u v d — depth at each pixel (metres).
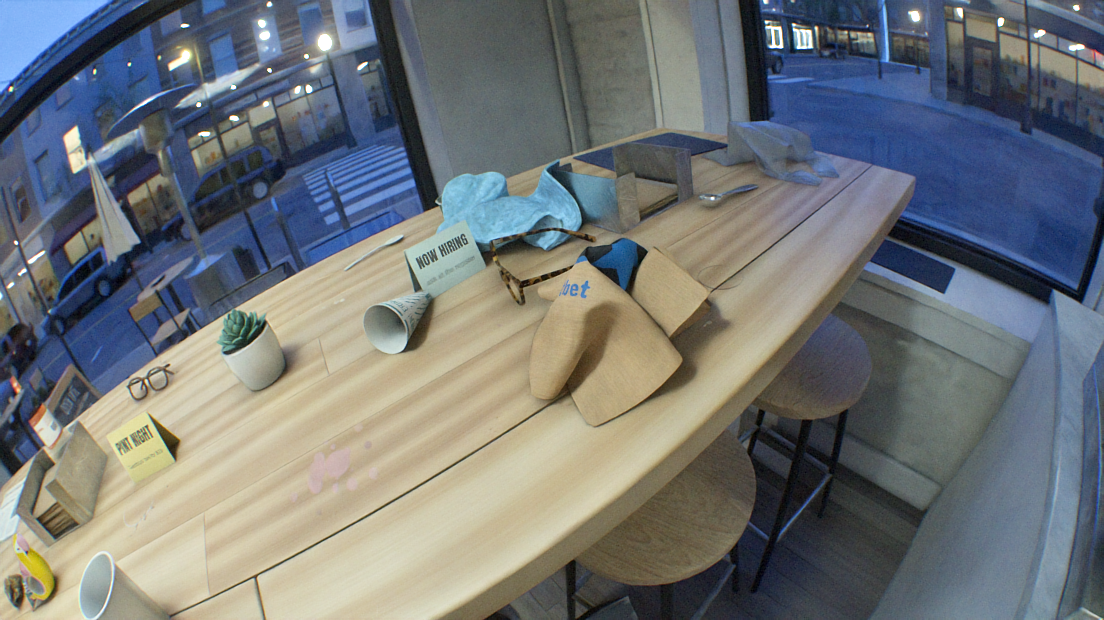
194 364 0.538
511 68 1.352
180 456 0.353
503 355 0.435
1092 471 0.173
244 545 0.257
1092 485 0.161
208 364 0.529
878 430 1.105
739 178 0.759
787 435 1.438
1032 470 0.324
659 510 0.569
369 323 0.472
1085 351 0.331
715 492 0.573
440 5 1.109
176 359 0.568
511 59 1.337
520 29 1.306
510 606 1.088
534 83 1.428
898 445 1.044
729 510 0.542
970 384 0.768
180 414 0.425
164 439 0.359
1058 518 0.191
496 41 1.277
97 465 0.310
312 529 0.276
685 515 0.553
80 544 0.202
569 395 0.373
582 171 0.937
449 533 0.270
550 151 1.580
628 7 1.160
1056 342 0.395
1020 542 0.251
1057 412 0.305
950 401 0.840
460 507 0.289
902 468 1.029
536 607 1.078
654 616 0.997
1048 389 0.379
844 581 0.908
